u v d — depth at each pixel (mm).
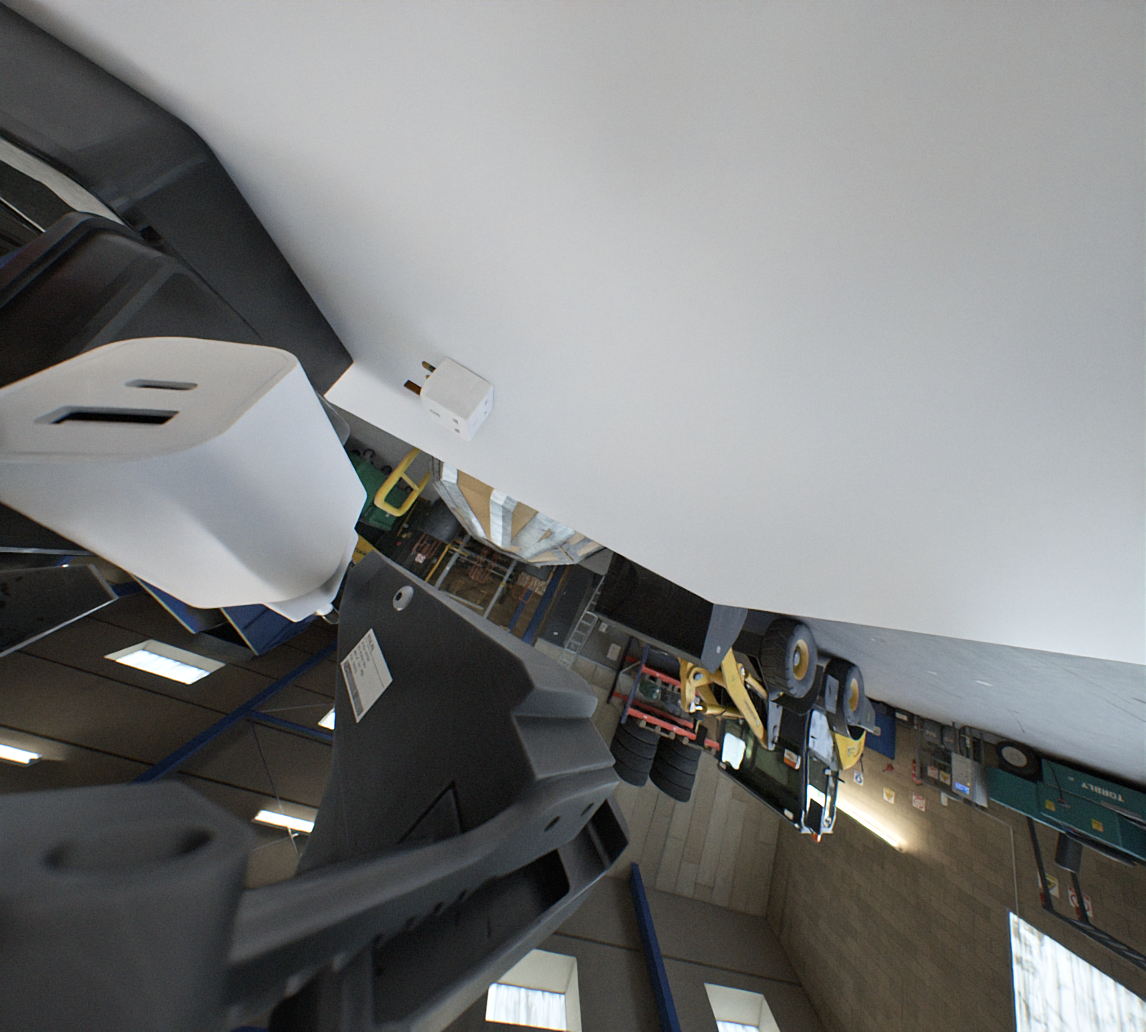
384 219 178
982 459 158
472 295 201
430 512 7228
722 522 347
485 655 60
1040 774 4970
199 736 5577
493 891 51
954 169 87
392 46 112
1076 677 2207
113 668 6173
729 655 3648
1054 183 82
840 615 461
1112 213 83
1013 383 125
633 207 125
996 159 83
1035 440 140
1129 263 89
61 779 4582
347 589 89
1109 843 4171
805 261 118
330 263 231
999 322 110
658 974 5497
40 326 132
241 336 202
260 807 5363
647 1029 5035
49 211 228
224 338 192
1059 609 239
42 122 147
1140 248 86
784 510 274
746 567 445
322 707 7547
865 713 5065
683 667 3727
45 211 226
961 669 3058
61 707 5289
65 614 69
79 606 70
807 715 4189
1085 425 127
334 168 163
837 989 6395
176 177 174
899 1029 5569
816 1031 6185
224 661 7402
